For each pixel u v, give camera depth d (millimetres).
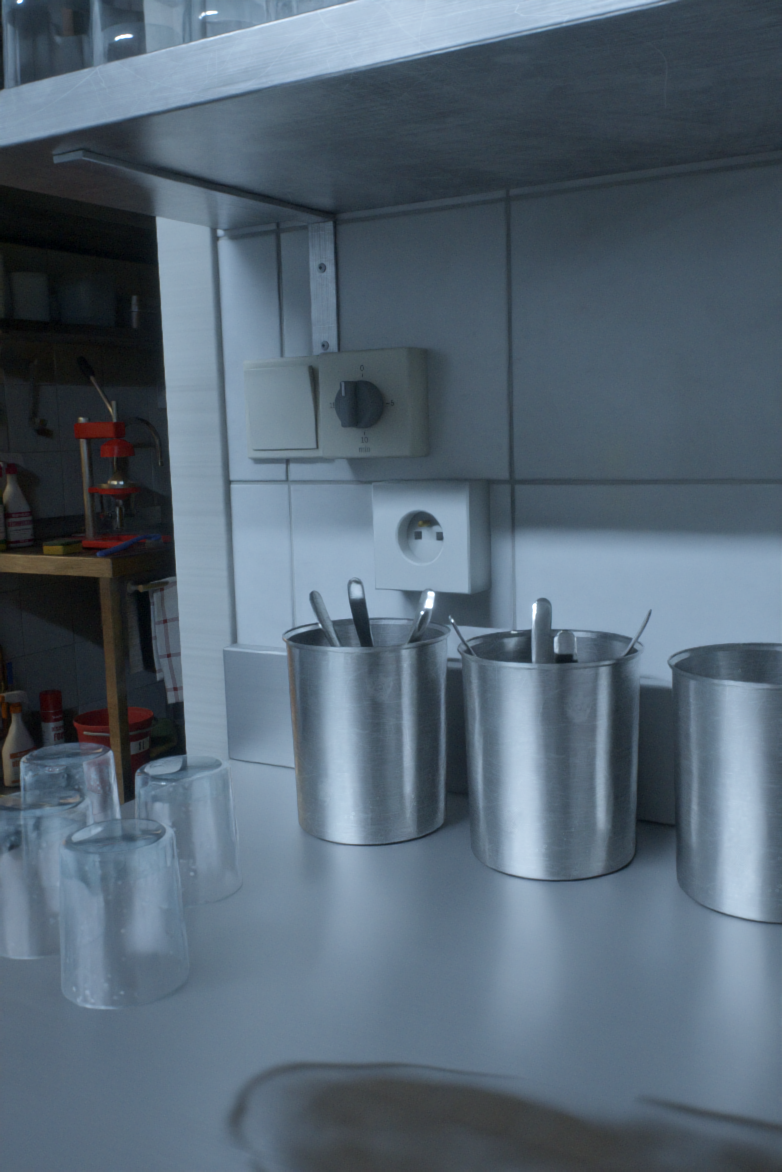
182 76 589
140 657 2969
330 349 912
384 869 742
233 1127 470
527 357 833
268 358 948
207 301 963
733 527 774
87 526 3246
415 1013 559
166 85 595
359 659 761
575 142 690
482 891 702
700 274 763
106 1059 526
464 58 525
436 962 611
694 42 513
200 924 667
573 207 800
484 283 842
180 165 718
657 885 703
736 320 755
